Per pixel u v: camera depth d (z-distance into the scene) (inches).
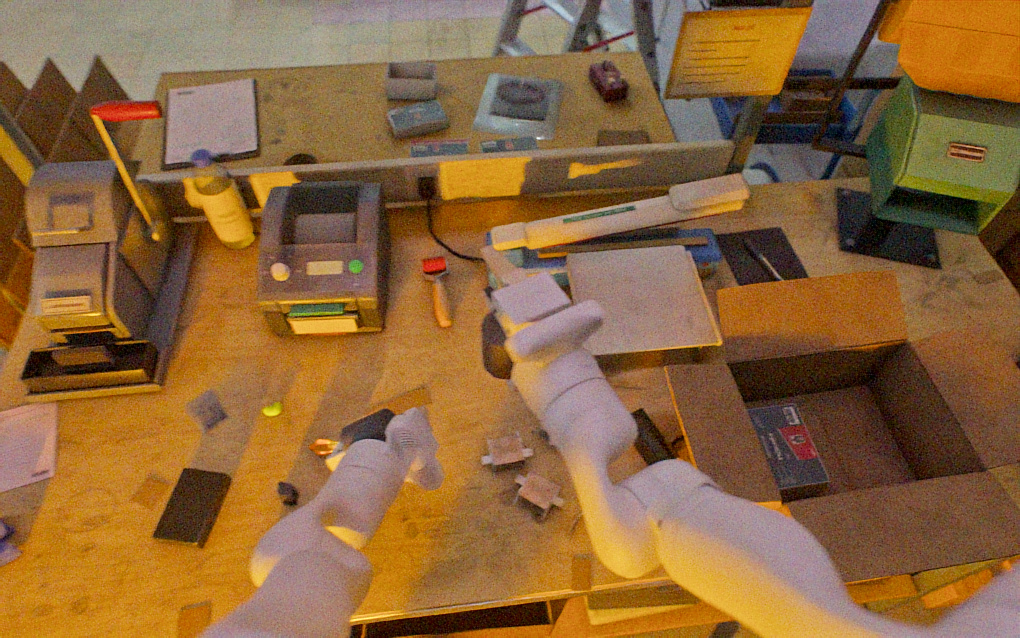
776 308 39.39
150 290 44.77
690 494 17.91
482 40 129.97
